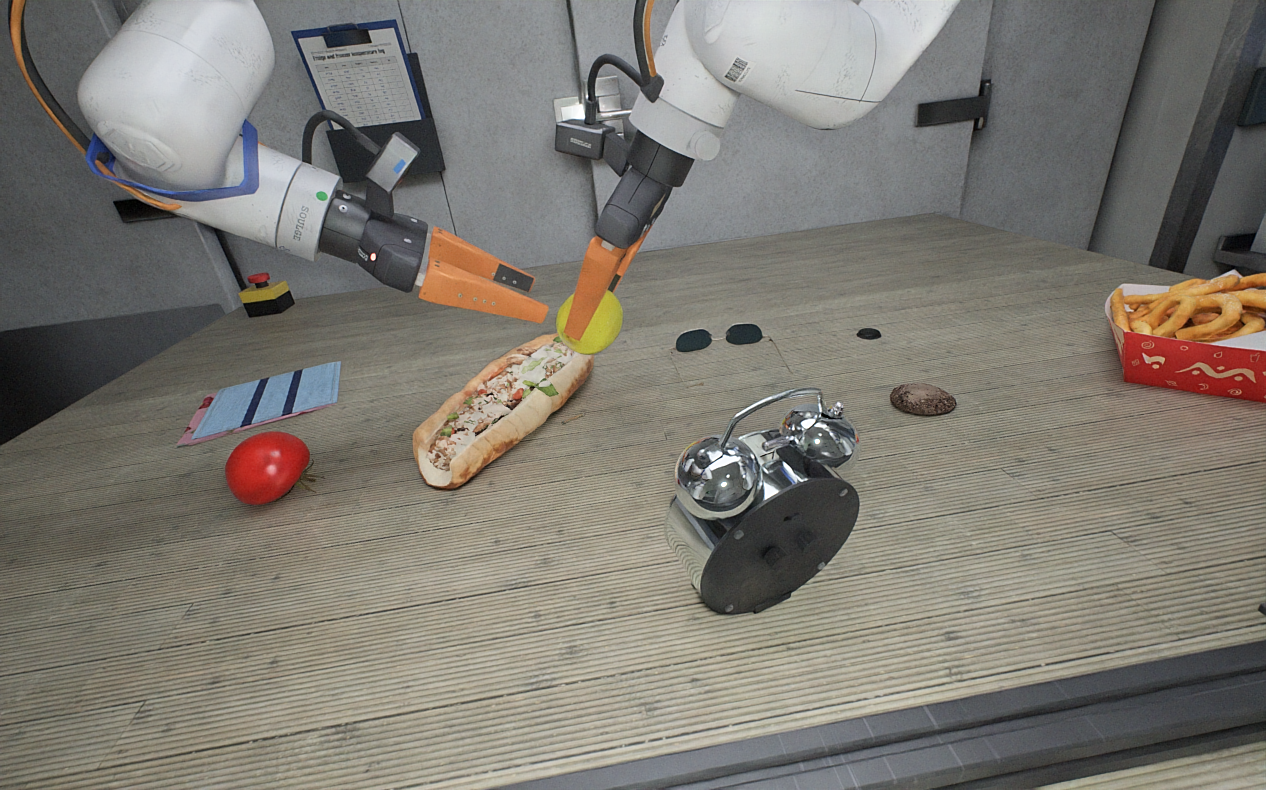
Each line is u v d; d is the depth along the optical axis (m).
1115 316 0.570
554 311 0.958
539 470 0.524
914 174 1.419
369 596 0.402
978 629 0.326
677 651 0.334
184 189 0.381
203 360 0.924
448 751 0.295
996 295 0.802
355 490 0.528
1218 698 0.249
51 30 1.146
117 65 0.315
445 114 1.336
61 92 1.195
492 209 1.443
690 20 0.376
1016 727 0.252
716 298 0.927
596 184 1.369
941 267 0.946
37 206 1.291
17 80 1.180
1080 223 1.590
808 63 0.336
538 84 1.323
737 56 0.325
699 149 0.420
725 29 0.323
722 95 0.411
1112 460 0.449
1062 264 0.893
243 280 1.472
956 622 0.332
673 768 0.247
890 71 0.362
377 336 0.939
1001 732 0.247
